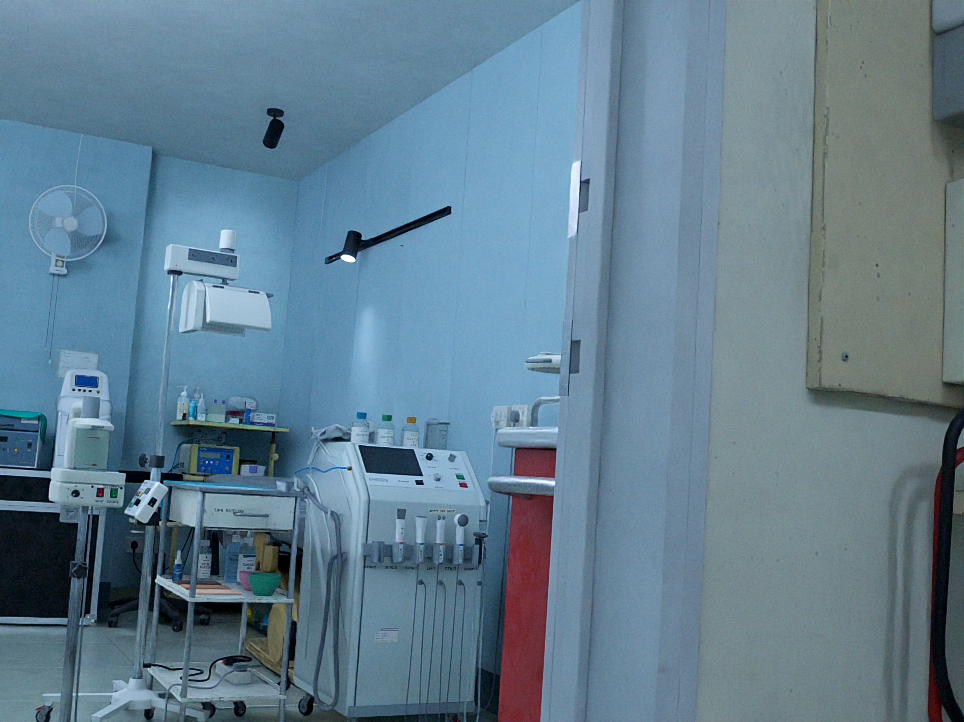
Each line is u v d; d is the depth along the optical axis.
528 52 4.418
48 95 5.589
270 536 4.608
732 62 0.919
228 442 6.678
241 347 6.754
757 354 0.911
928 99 1.011
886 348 0.963
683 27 0.893
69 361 6.124
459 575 3.621
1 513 5.312
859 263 0.953
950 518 0.923
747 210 0.916
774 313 0.923
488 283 4.510
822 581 0.931
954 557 1.013
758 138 0.927
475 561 3.587
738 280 0.906
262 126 5.899
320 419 6.140
